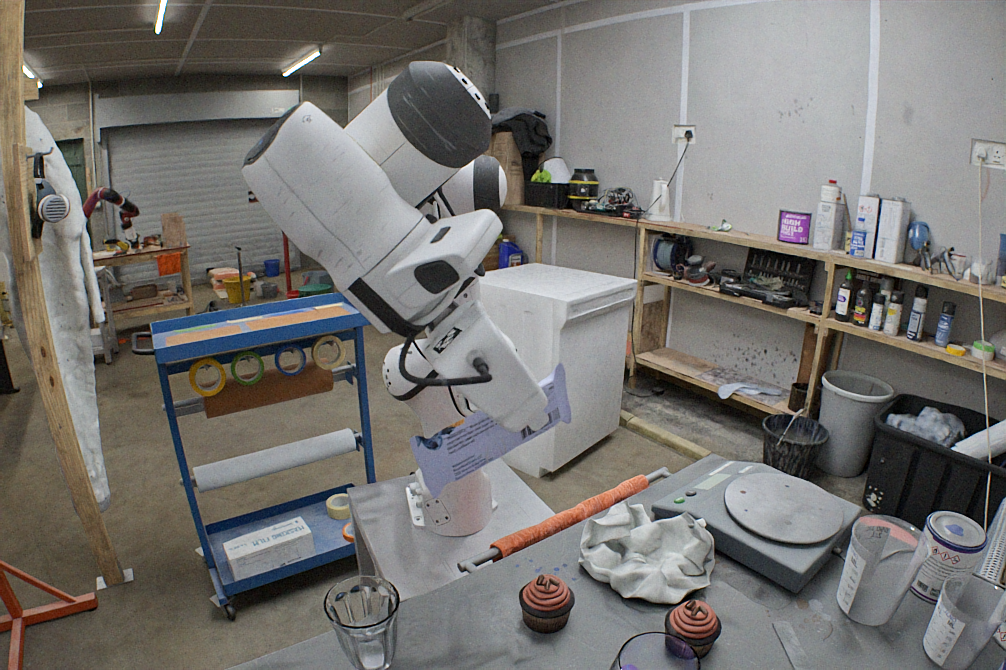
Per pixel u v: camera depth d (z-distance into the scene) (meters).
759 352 3.150
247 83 6.380
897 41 2.112
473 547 1.039
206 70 5.721
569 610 0.601
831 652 0.549
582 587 0.684
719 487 0.832
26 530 1.876
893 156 2.290
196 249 6.551
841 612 0.609
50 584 1.617
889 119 2.258
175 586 1.744
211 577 1.674
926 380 2.364
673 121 3.302
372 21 4.342
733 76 2.892
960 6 1.816
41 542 1.826
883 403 2.348
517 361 0.377
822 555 0.665
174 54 4.672
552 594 0.599
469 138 0.431
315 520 2.036
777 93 2.705
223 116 6.088
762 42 2.689
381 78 6.368
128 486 2.314
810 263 2.731
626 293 2.657
